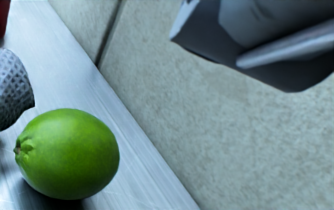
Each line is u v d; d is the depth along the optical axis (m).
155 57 0.334
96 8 0.423
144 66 0.349
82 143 0.225
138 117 0.361
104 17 0.408
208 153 0.282
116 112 0.357
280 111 0.228
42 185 0.233
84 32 0.452
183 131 0.305
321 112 0.206
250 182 0.250
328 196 0.205
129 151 0.318
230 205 0.266
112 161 0.234
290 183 0.224
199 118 0.289
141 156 0.316
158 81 0.331
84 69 0.407
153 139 0.341
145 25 0.345
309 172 0.214
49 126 0.230
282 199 0.230
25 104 0.272
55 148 0.224
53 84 0.372
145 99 0.349
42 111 0.336
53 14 0.501
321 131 0.207
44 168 0.226
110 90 0.385
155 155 0.320
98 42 0.423
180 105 0.307
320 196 0.209
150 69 0.341
